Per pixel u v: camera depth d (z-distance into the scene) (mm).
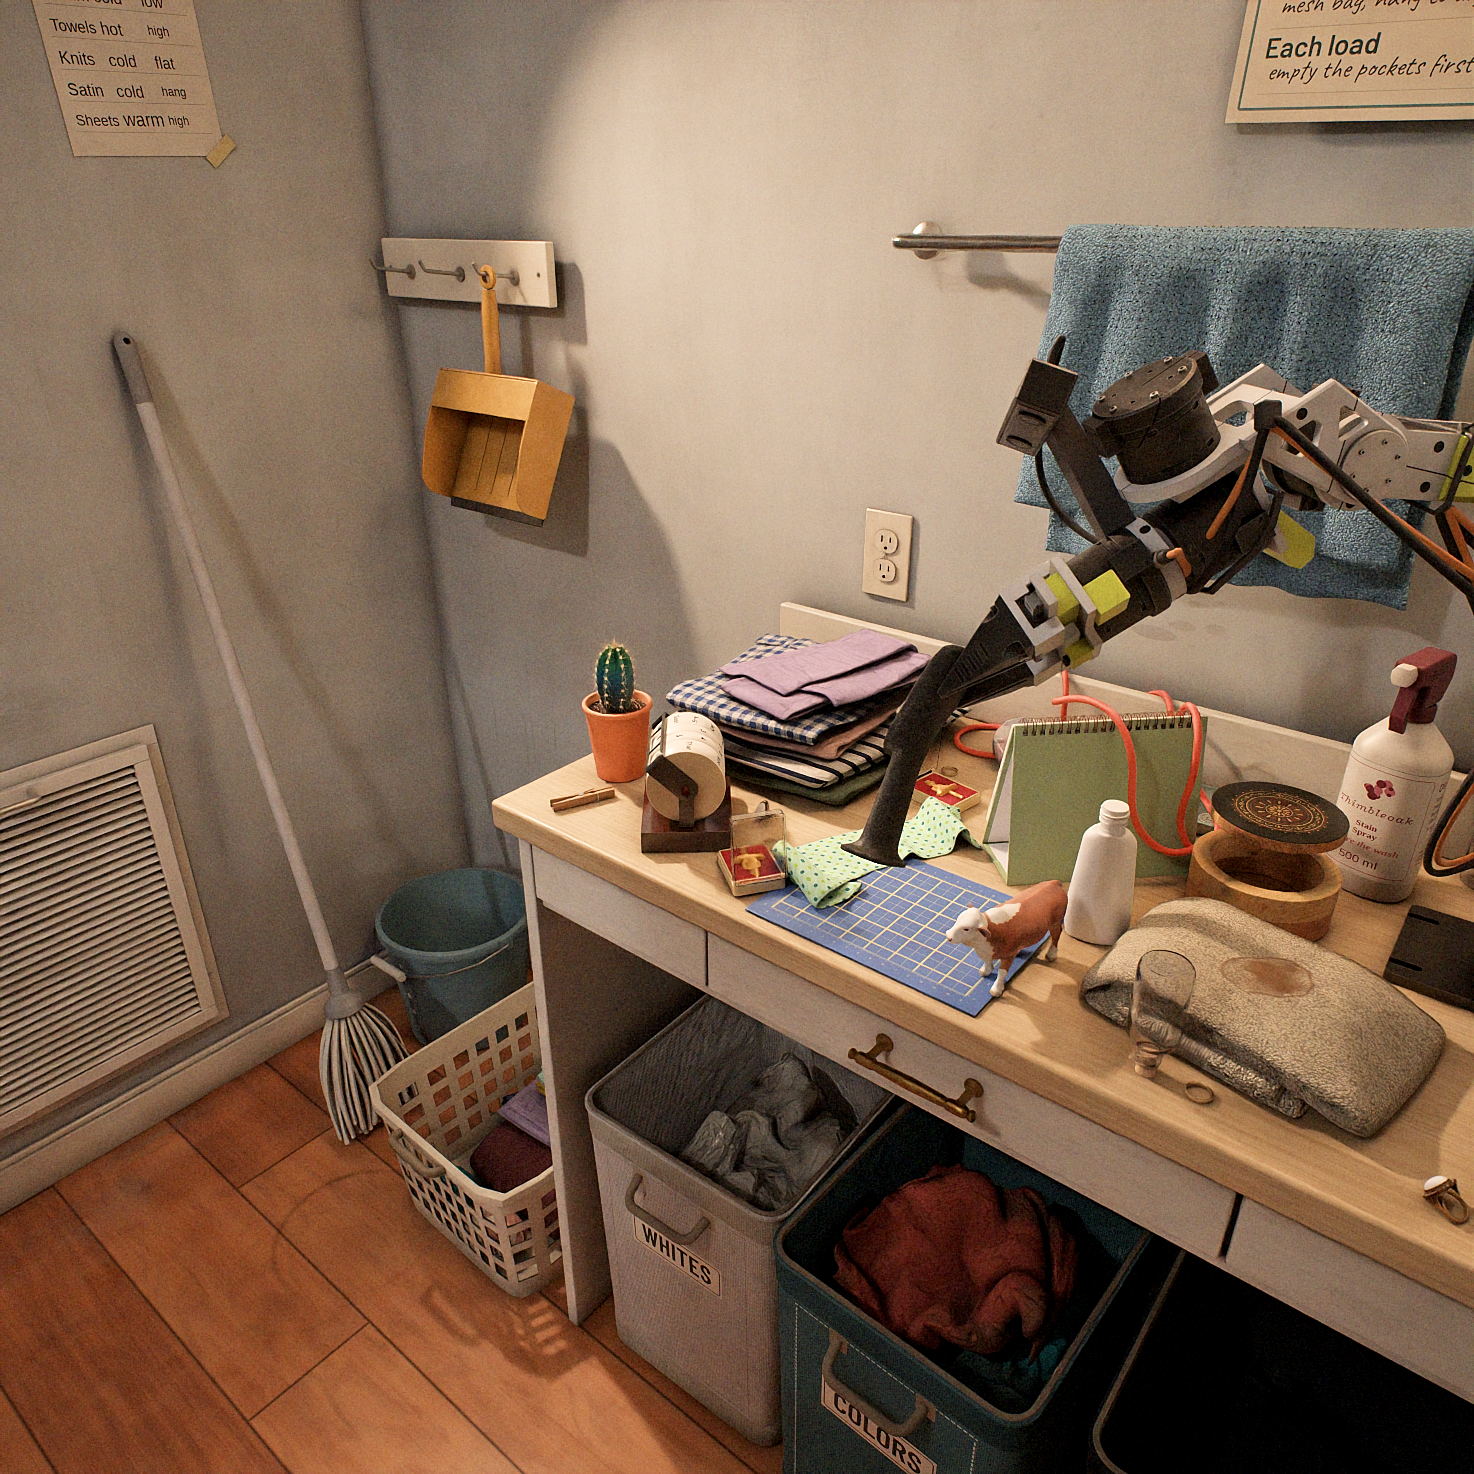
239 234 1672
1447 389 932
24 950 1707
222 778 1900
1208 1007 824
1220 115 1036
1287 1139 767
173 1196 1828
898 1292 1230
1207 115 1042
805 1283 1173
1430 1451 1244
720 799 1099
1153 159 1084
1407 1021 835
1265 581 1091
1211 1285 1356
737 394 1509
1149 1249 1244
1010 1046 854
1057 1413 1127
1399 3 909
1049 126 1135
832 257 1345
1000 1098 917
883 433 1384
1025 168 1164
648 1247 1429
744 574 1614
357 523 1967
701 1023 1584
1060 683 1305
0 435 1501
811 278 1373
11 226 1445
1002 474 1301
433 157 1727
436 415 1742
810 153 1316
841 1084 1696
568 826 1158
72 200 1491
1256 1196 755
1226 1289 1347
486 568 2009
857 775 1219
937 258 1260
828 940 972
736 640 1671
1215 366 1003
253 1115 1992
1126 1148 851
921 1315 1191
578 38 1473
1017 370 1246
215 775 1888
